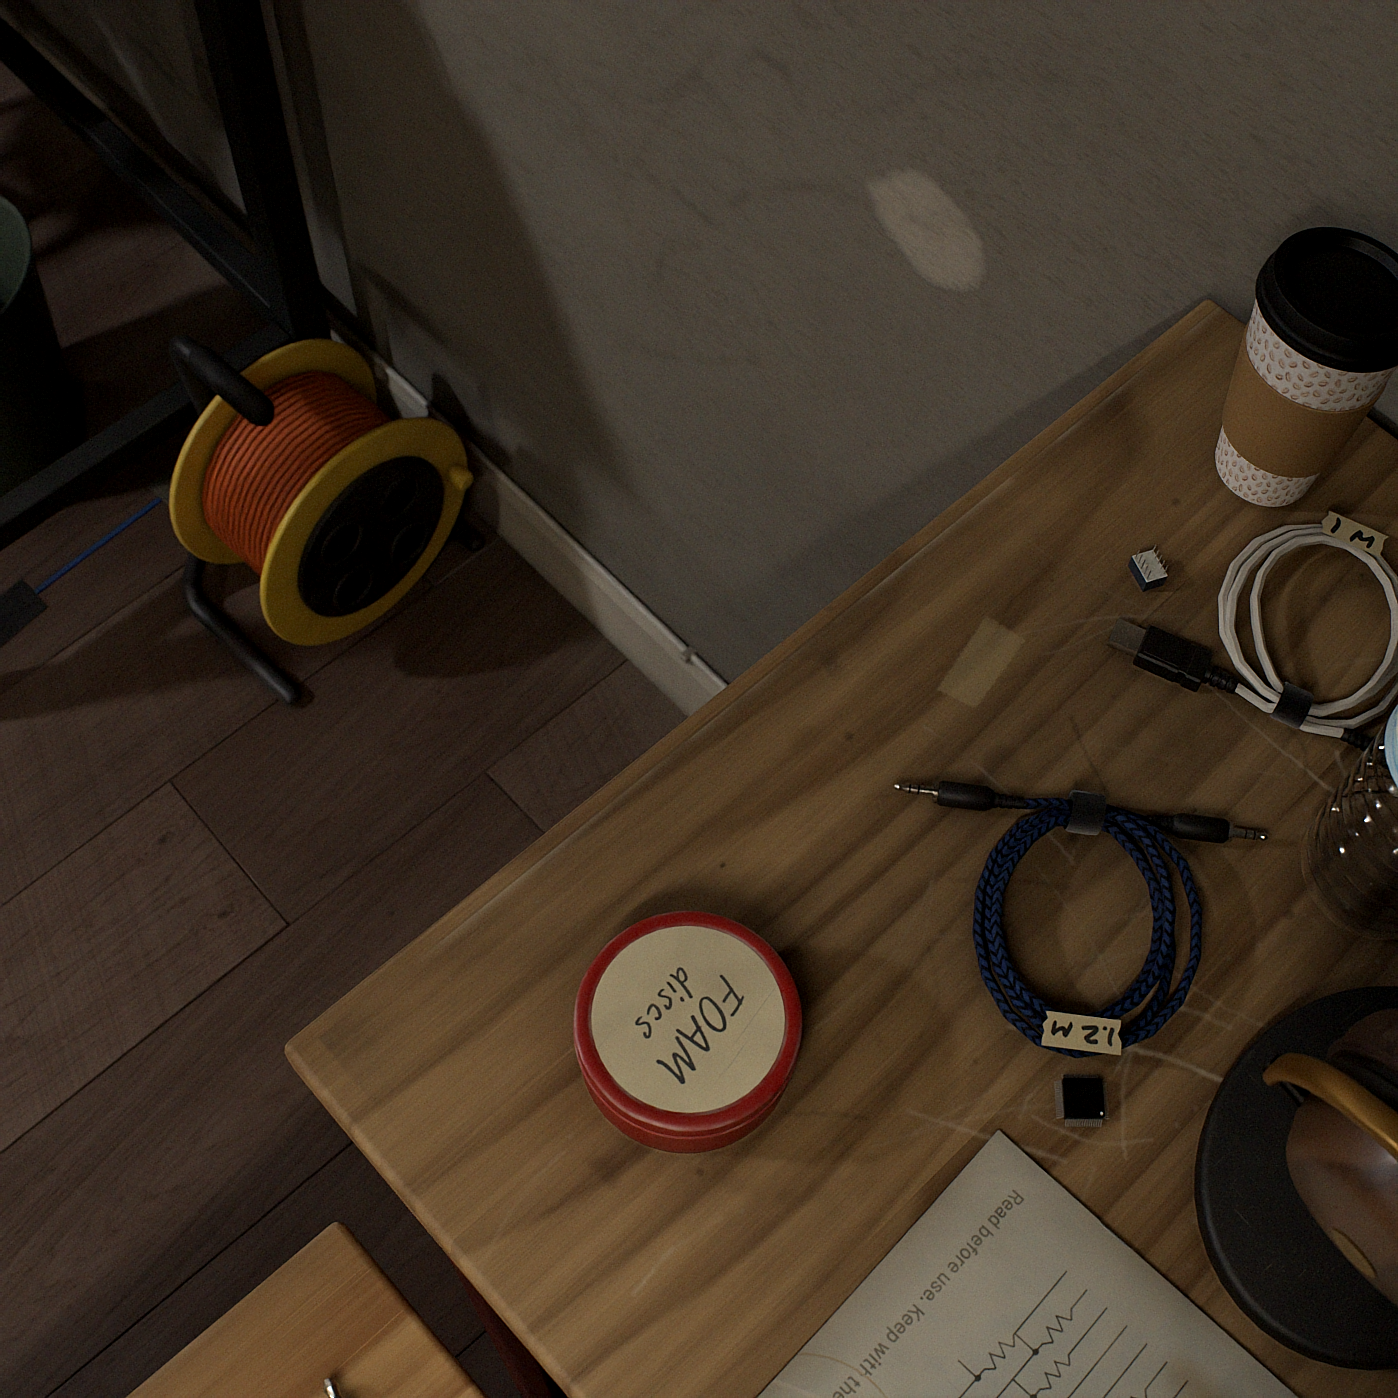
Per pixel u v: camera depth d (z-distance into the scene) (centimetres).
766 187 97.7
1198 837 58.7
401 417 167.4
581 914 57.5
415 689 156.6
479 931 57.0
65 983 141.1
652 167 105.8
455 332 146.6
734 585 134.1
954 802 59.1
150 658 157.6
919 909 57.9
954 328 92.2
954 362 94.1
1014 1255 51.7
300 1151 134.7
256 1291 58.0
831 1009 56.0
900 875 58.5
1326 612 64.6
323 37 130.8
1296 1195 51.8
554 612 161.3
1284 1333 49.9
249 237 172.1
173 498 143.2
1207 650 62.5
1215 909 58.2
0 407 152.4
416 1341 57.3
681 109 99.4
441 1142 53.4
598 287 121.3
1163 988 55.6
